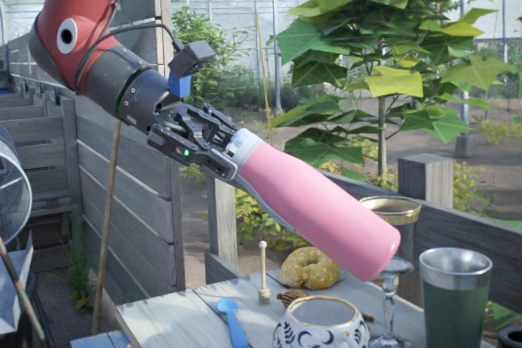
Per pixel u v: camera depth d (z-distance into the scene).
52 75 0.723
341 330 0.664
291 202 0.608
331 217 0.599
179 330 0.855
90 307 2.821
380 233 0.597
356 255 0.594
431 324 0.693
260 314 0.896
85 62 0.683
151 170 2.003
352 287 0.978
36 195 3.174
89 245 3.281
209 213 1.822
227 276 1.679
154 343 0.818
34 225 3.272
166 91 0.671
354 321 0.678
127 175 2.324
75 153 3.323
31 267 3.280
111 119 2.489
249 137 0.639
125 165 2.335
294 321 0.686
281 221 0.623
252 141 0.636
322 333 0.661
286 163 0.623
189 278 3.187
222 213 1.782
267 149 0.636
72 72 0.701
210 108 0.734
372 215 0.613
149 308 0.935
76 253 2.799
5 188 2.424
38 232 3.285
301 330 0.673
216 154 0.633
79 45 0.695
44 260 3.311
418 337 0.793
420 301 0.969
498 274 0.788
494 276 0.794
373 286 0.976
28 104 4.965
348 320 0.749
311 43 3.824
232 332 0.826
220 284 1.021
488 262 0.689
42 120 3.251
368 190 1.045
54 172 3.301
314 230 0.605
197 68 0.667
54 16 0.696
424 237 0.920
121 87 0.676
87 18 0.699
